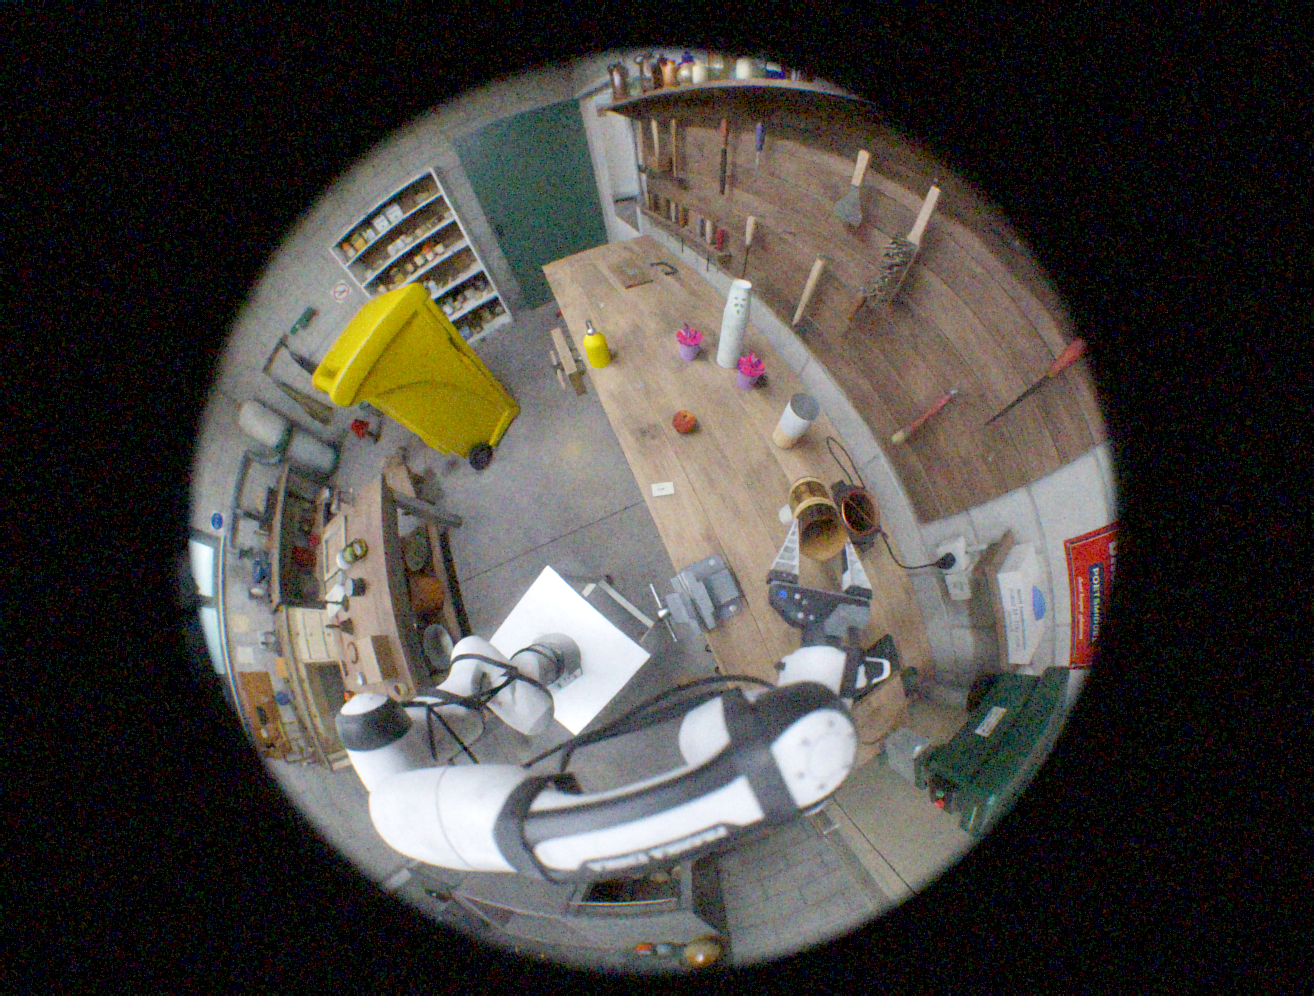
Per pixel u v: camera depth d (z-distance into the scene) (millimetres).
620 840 85
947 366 332
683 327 992
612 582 1631
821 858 624
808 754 107
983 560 336
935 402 378
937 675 570
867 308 456
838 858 346
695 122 329
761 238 606
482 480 1872
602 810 98
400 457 1928
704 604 617
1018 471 237
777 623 705
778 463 820
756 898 493
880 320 442
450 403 1382
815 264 470
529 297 2206
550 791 122
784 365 916
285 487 1234
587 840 84
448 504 1850
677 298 1048
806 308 651
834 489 681
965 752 150
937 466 468
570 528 1731
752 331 969
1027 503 233
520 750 1365
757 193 466
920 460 518
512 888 486
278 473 1318
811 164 254
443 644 1380
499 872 620
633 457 856
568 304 1094
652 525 1700
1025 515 242
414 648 956
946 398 344
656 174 732
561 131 699
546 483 1821
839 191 270
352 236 597
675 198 785
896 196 169
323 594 1521
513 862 65
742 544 768
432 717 264
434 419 1317
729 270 861
